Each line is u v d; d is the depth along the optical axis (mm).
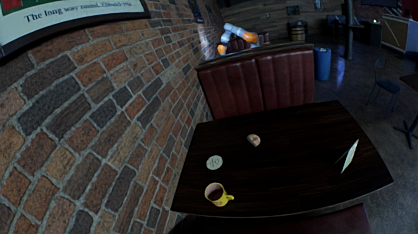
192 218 794
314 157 561
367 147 436
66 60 241
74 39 253
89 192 280
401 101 942
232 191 601
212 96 1387
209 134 974
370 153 407
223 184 645
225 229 696
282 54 1011
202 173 738
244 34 1640
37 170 146
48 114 197
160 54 757
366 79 1698
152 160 592
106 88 402
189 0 1352
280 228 590
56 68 212
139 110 562
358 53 2619
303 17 5411
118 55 453
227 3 4113
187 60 1142
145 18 614
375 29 2288
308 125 718
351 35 2047
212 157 801
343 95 1689
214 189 593
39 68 158
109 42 401
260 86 1250
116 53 442
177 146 816
